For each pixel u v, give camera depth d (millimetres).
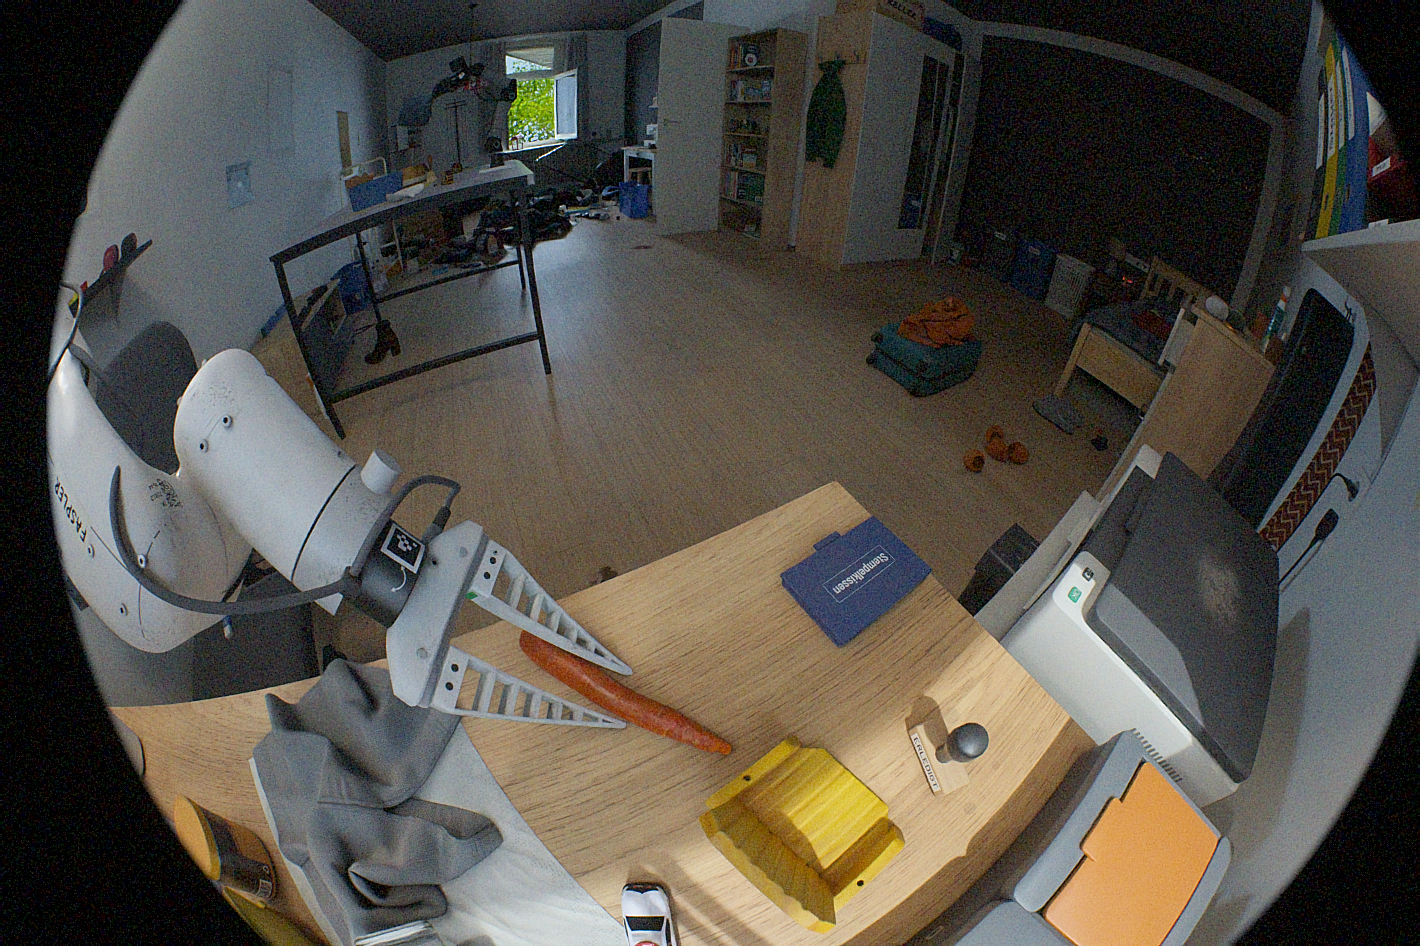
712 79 3083
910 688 277
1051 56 2477
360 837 105
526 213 1441
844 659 297
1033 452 1693
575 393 1789
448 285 2804
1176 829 97
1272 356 607
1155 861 85
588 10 3679
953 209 3422
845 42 2293
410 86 3724
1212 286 2093
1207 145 1632
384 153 3855
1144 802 128
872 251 3261
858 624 306
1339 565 159
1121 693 238
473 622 952
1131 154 2323
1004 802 196
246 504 97
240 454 96
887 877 165
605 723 227
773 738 248
